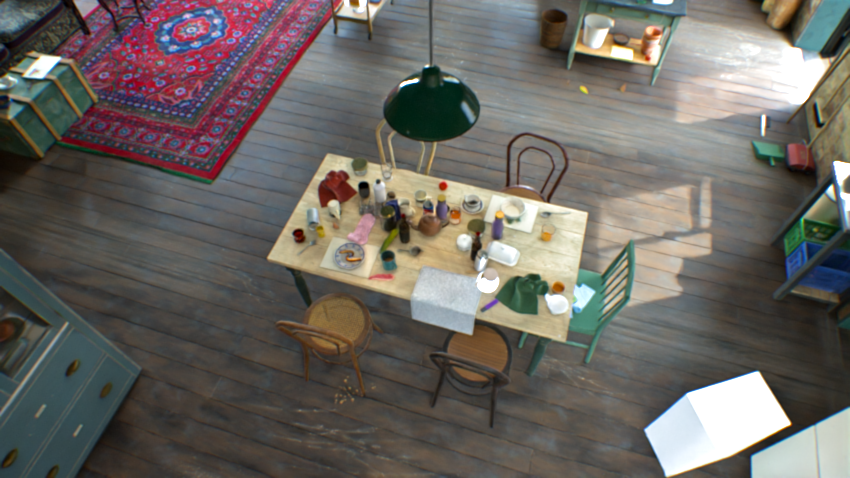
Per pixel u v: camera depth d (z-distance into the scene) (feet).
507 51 17.538
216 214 13.618
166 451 10.232
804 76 16.841
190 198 13.932
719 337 11.595
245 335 11.664
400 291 9.455
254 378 11.095
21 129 13.953
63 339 8.746
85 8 19.248
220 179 14.313
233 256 12.870
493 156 14.769
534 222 10.334
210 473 10.003
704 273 12.552
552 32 17.039
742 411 8.409
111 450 10.233
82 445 9.734
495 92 16.336
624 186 14.128
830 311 11.882
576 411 10.680
